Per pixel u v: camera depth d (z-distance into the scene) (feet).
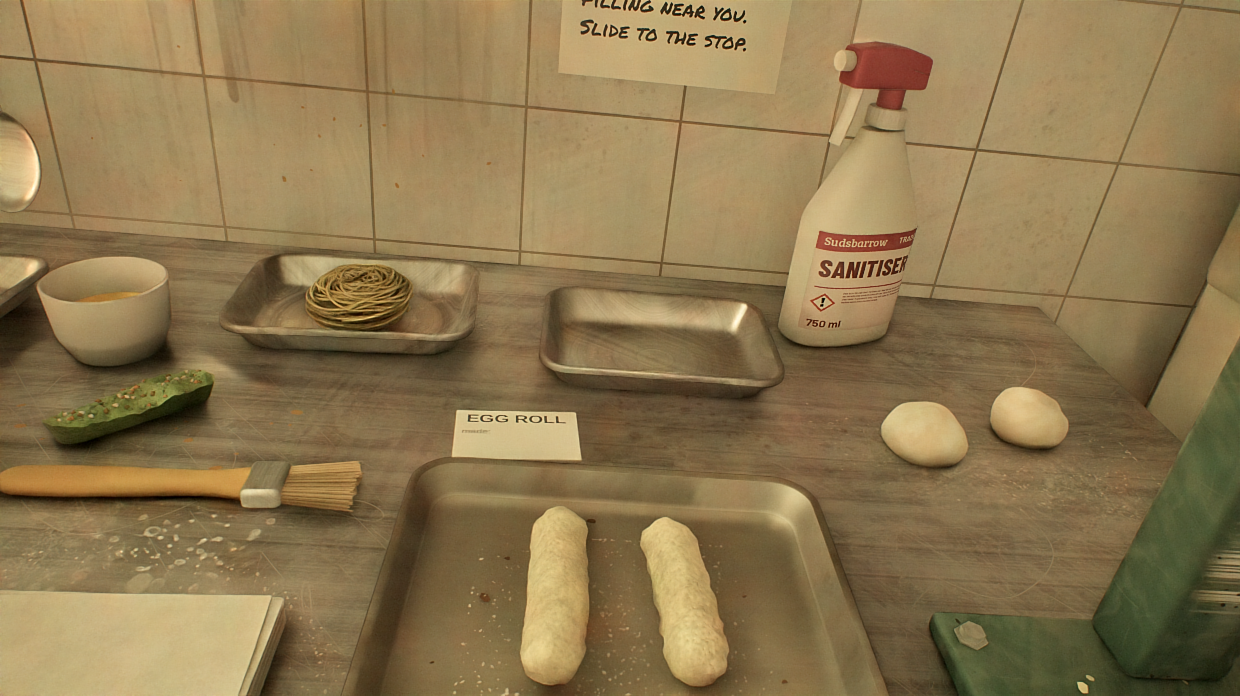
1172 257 2.949
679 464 1.938
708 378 2.114
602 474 1.758
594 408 2.110
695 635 1.348
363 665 1.275
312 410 1.977
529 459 1.881
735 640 1.483
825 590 1.562
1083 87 2.647
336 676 1.339
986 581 1.695
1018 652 1.472
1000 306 2.975
